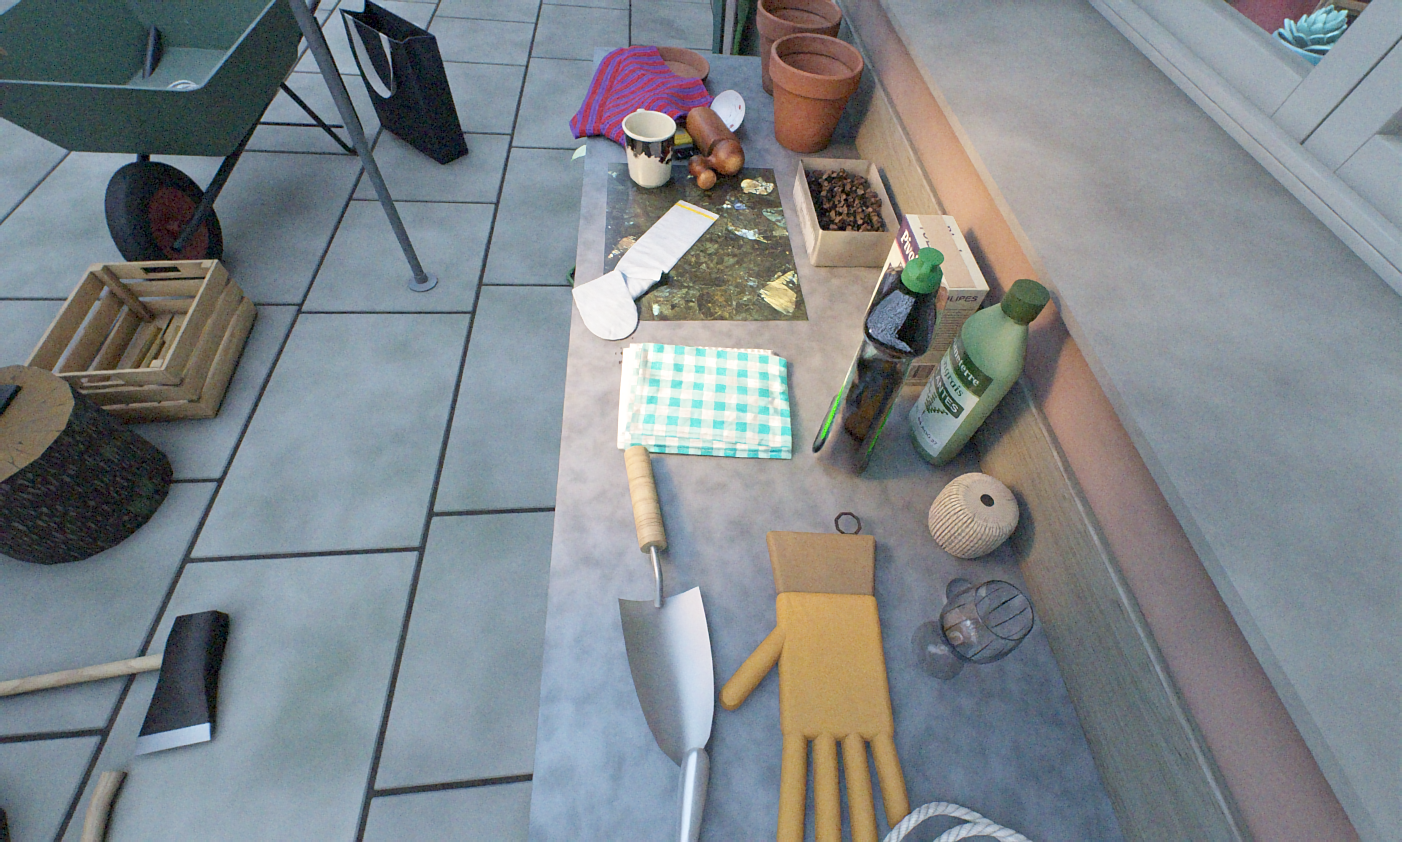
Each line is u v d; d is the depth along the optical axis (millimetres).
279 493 1461
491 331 1832
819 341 766
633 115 875
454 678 1262
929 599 578
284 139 2289
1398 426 441
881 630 556
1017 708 528
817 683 502
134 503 1348
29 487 1152
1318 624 351
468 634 1316
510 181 2280
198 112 1498
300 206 2076
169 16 1906
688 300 784
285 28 1850
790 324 779
